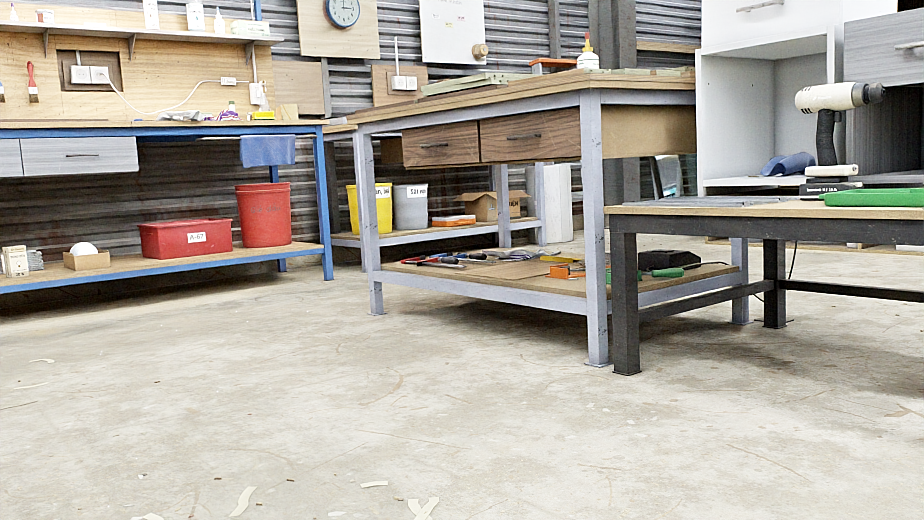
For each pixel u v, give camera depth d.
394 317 3.022
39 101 3.814
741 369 2.038
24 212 3.953
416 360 2.325
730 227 1.739
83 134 3.378
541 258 2.968
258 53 4.481
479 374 2.131
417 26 5.338
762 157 2.404
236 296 3.782
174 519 1.323
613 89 2.105
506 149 2.379
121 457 1.639
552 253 3.070
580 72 2.051
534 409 1.803
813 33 1.918
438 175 5.503
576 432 1.636
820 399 1.762
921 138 2.102
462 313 3.027
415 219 4.779
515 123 2.332
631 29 6.061
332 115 4.986
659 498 1.300
